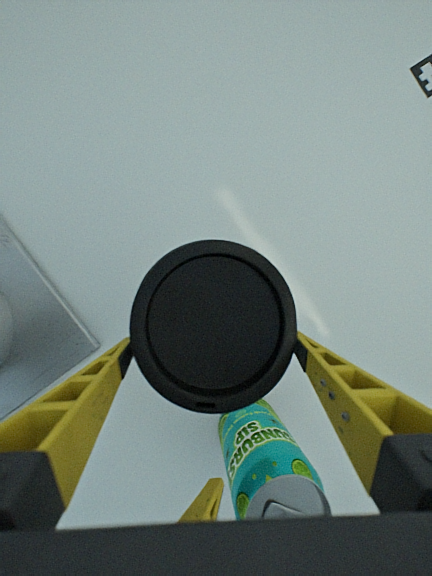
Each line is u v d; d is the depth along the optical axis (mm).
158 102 266
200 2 275
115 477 247
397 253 292
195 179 267
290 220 278
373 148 294
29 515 55
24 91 251
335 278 282
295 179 281
